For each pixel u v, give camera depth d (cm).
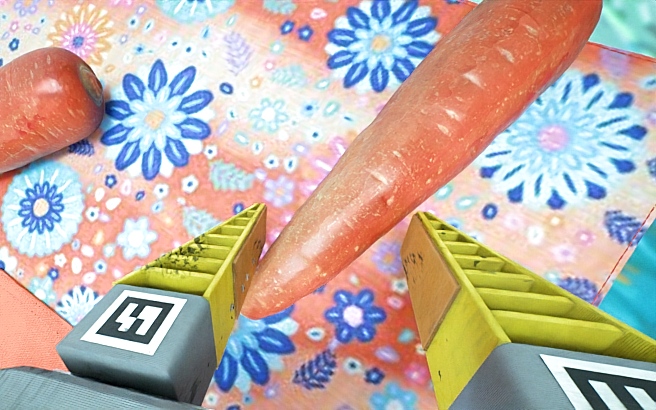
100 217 16.0
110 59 16.6
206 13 15.5
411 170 9.8
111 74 16.5
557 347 6.0
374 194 10.1
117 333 6.2
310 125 13.9
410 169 9.8
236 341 13.9
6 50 18.4
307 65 14.2
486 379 5.6
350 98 13.6
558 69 9.4
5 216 17.3
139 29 16.3
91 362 6.1
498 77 9.1
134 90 16.1
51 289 16.2
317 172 13.6
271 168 14.1
